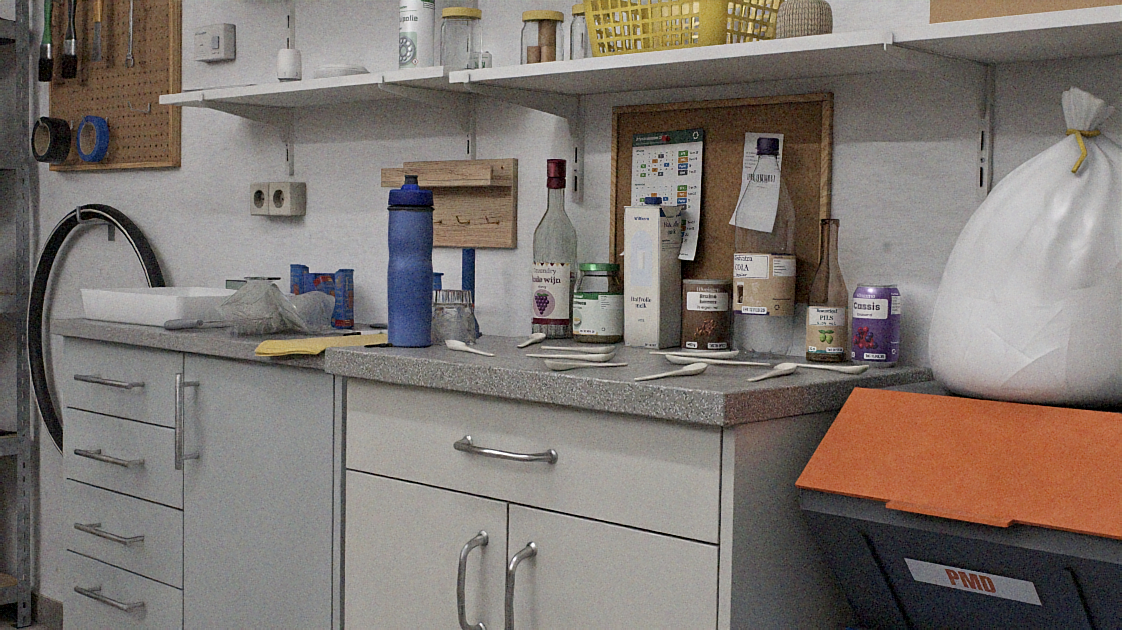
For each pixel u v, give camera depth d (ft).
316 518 7.201
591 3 6.702
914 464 5.079
